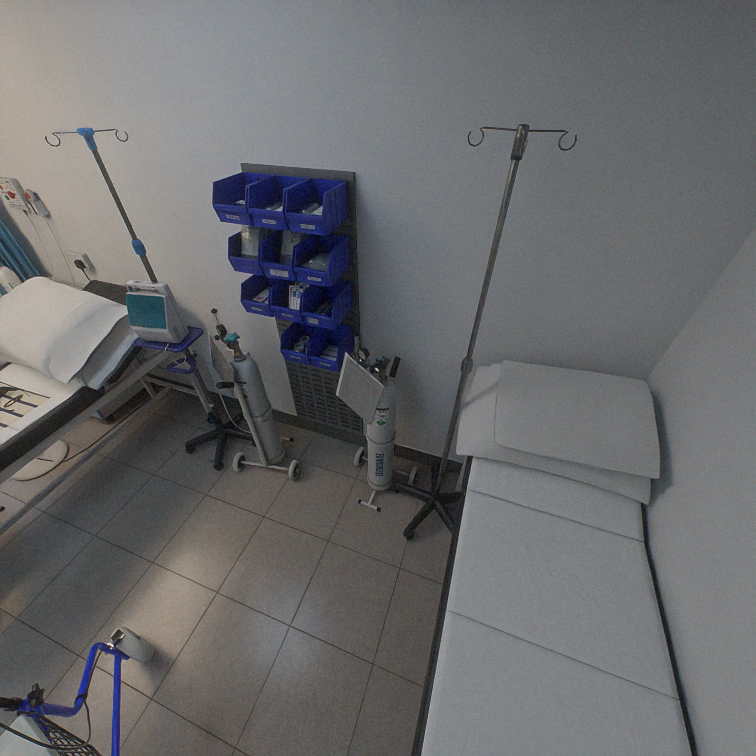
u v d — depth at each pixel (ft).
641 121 2.871
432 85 3.181
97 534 5.903
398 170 3.734
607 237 3.478
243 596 5.216
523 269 3.952
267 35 3.357
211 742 4.062
